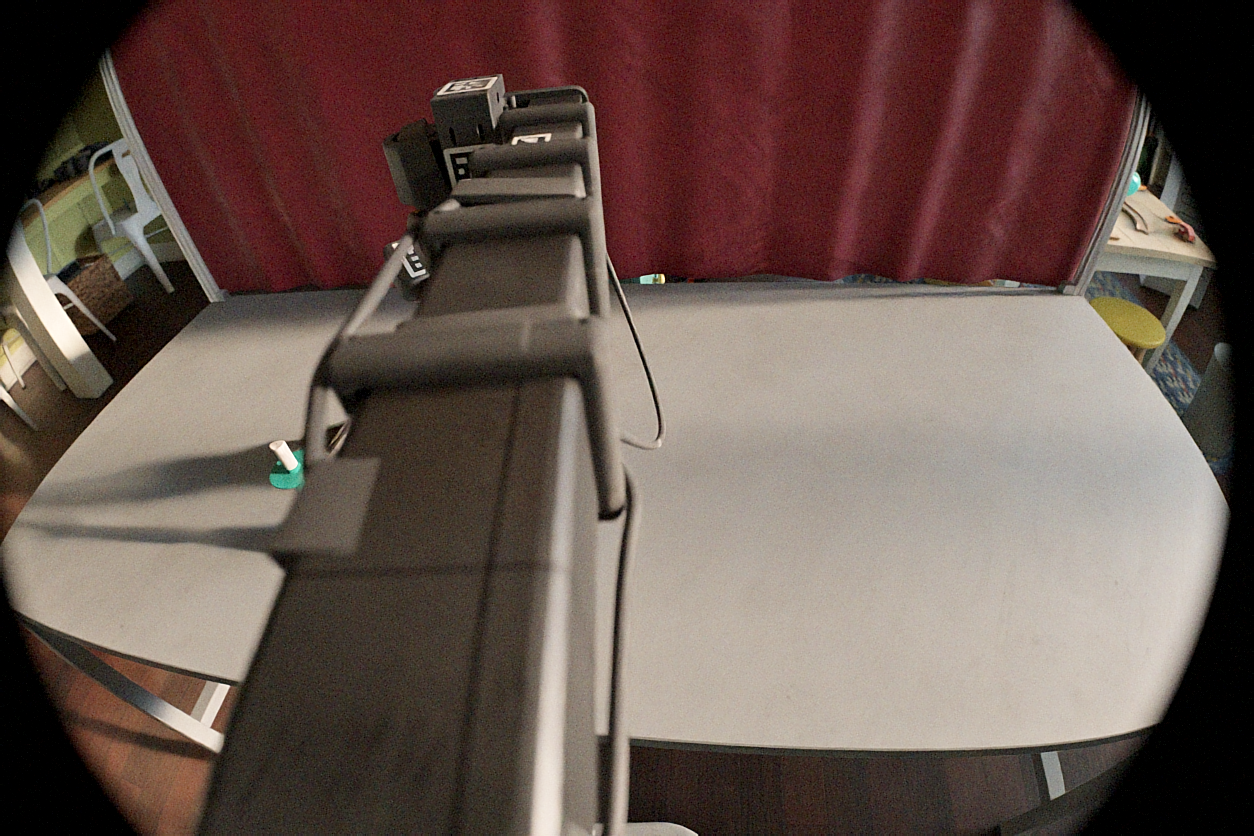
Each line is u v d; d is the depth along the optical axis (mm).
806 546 541
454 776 57
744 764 1039
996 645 448
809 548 539
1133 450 585
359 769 58
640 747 1080
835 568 521
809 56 683
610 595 520
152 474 690
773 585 514
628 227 886
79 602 544
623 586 122
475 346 105
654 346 802
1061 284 829
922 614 478
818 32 660
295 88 767
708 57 695
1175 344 1838
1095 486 555
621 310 880
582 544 95
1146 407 633
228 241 980
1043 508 544
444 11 684
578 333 104
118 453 728
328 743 60
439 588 74
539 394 103
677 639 484
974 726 403
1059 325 770
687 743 424
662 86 741
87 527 627
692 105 744
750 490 598
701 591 516
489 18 692
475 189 183
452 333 108
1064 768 937
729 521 571
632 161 813
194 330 964
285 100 785
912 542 533
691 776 1032
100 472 702
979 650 447
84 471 706
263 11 690
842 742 409
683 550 550
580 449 102
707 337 808
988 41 628
